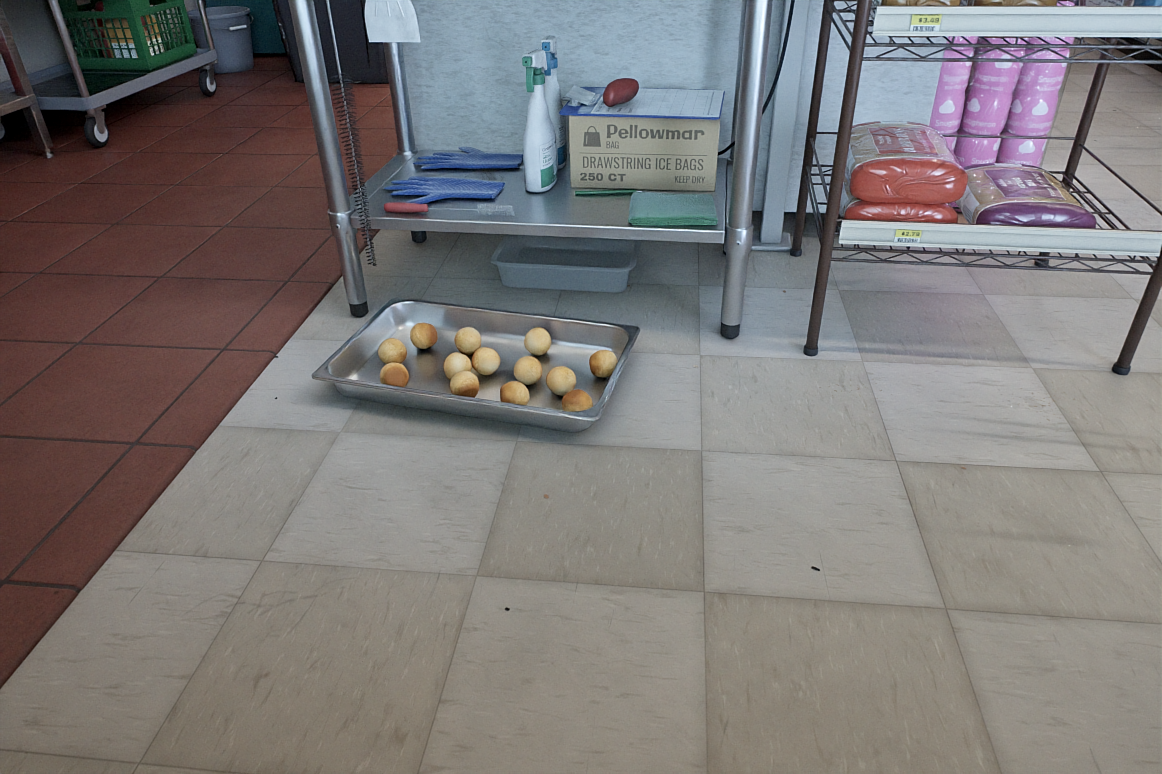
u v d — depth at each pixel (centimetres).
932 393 145.0
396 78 184.3
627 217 156.6
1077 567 109.4
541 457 131.9
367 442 136.4
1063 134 272.6
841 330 164.7
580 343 159.6
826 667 96.8
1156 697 92.5
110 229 216.8
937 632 100.8
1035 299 174.1
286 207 227.8
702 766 86.7
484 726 91.3
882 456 130.2
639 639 100.9
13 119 300.2
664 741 89.2
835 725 90.4
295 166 258.6
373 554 114.3
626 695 94.2
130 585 110.4
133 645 101.8
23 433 139.1
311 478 128.7
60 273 194.1
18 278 192.0
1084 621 101.7
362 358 156.3
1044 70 192.1
